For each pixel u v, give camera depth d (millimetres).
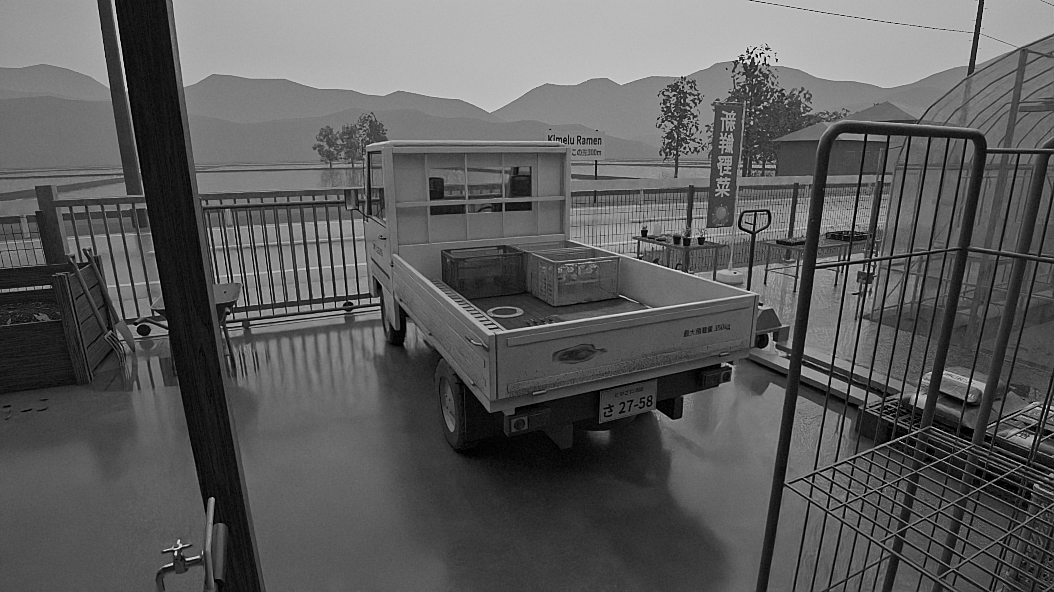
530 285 3849
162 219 1102
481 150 3920
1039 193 1157
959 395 2917
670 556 2196
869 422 3085
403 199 3838
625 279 3695
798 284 6860
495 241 4142
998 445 2691
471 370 2324
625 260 3670
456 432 2873
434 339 2928
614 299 3677
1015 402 3019
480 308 3474
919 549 930
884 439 3022
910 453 2903
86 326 4035
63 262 4550
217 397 1230
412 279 3247
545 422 2331
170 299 1143
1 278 4152
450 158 3912
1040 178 1150
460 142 3917
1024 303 5495
